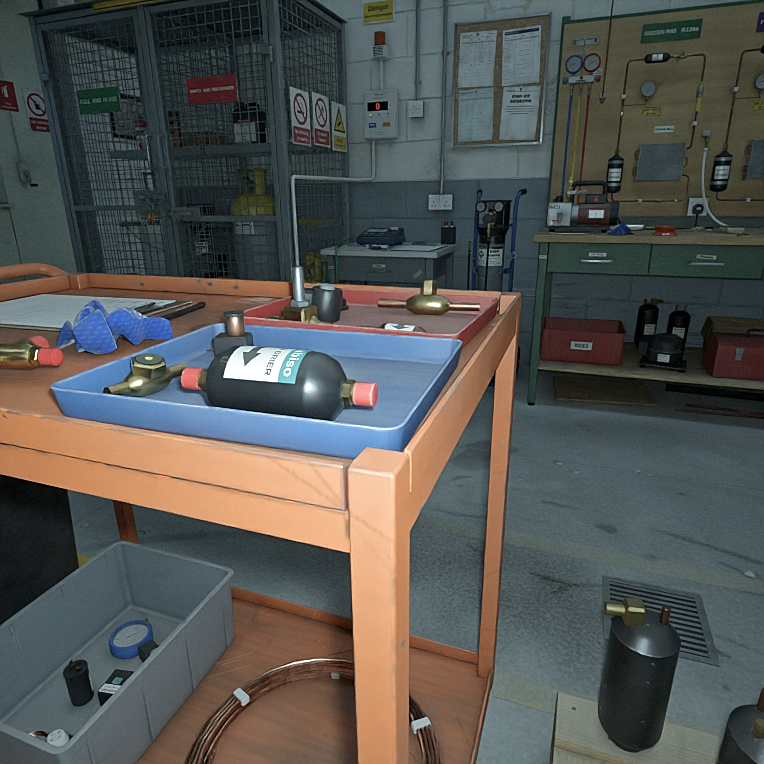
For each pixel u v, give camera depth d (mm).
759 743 652
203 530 1782
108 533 1773
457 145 3151
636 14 2646
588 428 2515
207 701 998
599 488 2003
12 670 973
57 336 717
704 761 894
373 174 3371
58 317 810
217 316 824
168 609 1187
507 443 873
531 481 2058
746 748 658
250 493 332
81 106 3010
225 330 642
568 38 2758
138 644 1084
